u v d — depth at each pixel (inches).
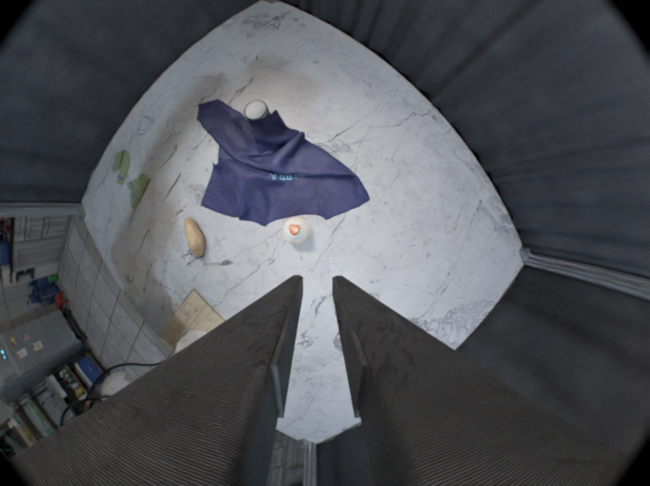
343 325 2.14
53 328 36.07
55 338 34.67
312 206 21.24
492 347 19.23
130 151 19.49
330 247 21.87
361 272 22.28
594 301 9.04
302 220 19.88
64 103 7.48
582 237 11.09
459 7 6.73
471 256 22.45
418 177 21.13
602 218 7.42
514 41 5.84
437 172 21.08
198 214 21.05
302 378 23.93
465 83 13.81
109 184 19.88
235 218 21.24
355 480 15.88
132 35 8.97
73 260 49.74
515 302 20.71
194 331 21.97
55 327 37.46
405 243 22.01
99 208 20.24
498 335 20.06
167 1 8.14
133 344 54.84
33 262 29.58
